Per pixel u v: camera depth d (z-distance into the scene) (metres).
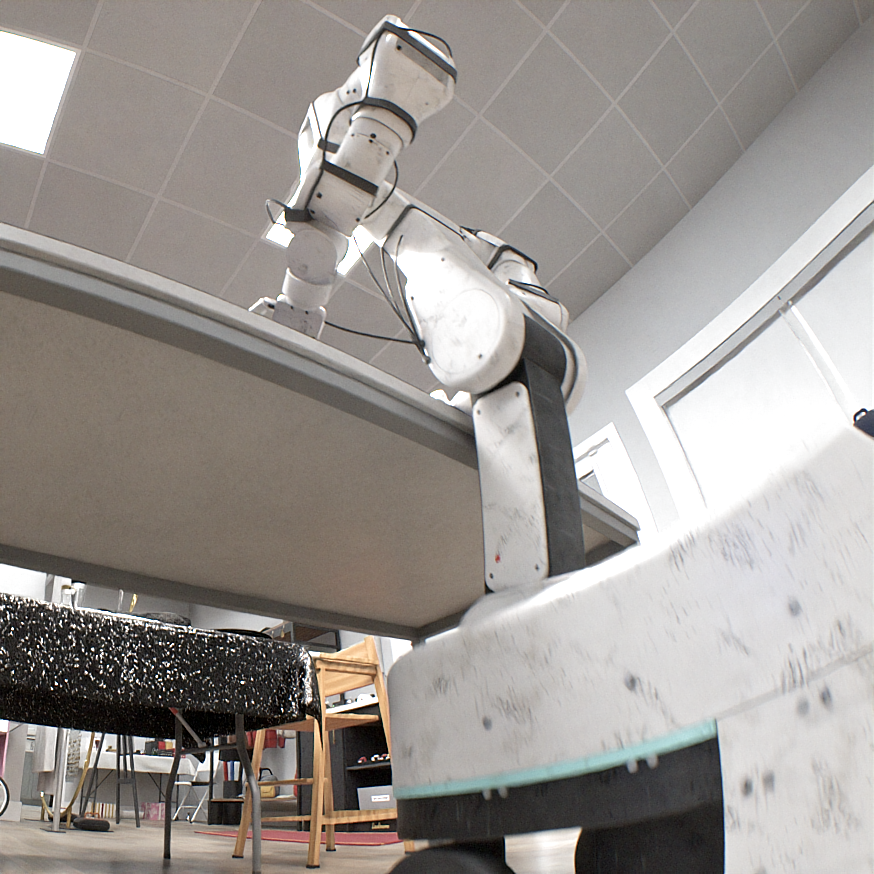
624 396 2.365
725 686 0.176
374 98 0.562
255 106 2.126
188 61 1.982
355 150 0.602
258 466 0.842
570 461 0.565
